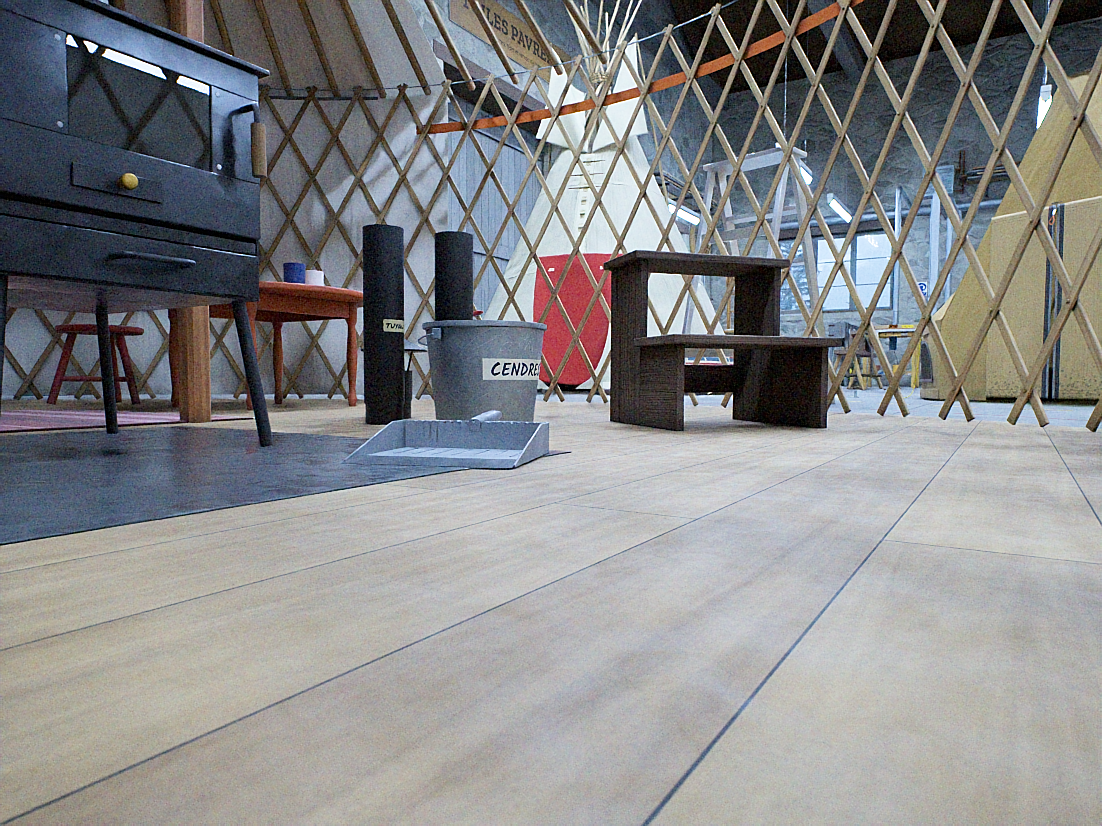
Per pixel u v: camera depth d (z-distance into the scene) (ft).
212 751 0.764
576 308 18.631
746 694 0.908
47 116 3.067
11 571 1.464
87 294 3.693
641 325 6.039
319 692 0.908
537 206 20.480
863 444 4.414
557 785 0.703
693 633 1.125
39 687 0.919
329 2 11.207
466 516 2.066
